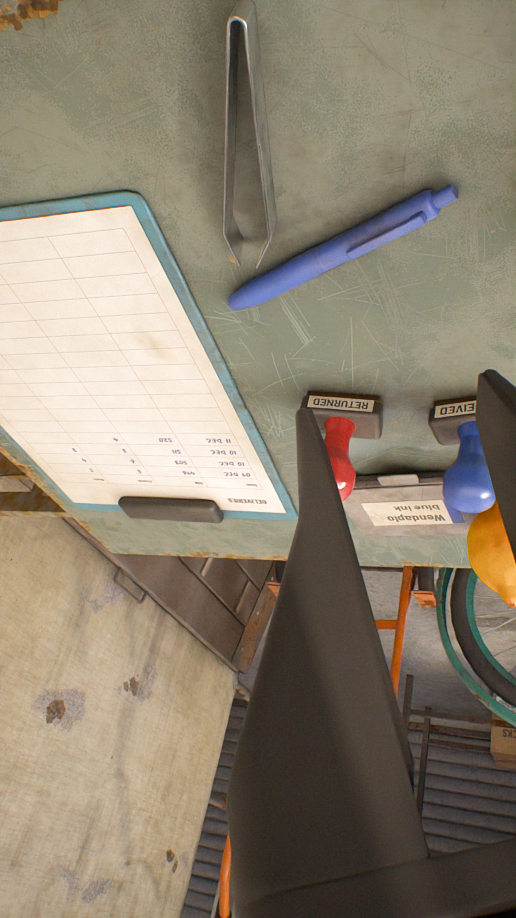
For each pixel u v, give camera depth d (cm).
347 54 26.3
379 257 33.9
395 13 24.8
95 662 170.3
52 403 51.0
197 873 398.1
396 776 7.5
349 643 8.9
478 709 356.3
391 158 29.4
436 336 37.5
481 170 29.0
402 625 194.9
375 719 8.0
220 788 421.2
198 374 44.2
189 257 36.6
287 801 7.5
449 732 392.8
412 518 51.2
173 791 201.9
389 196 31.0
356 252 32.0
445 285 34.4
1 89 30.7
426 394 41.6
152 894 191.2
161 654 197.4
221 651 221.2
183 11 26.3
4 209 36.2
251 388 44.8
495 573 44.4
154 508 59.6
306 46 26.4
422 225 31.8
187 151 31.3
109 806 174.4
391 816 7.2
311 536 10.4
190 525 64.1
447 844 363.1
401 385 41.4
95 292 39.9
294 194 32.0
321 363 41.3
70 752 161.4
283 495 55.0
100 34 27.7
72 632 162.8
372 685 8.4
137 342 42.9
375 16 25.0
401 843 7.0
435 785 381.4
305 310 38.0
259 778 7.7
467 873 6.7
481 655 164.5
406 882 6.7
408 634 289.8
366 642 8.8
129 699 182.9
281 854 7.1
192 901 390.2
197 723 215.3
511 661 290.0
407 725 320.3
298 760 7.8
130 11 26.7
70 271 38.9
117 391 47.8
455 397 41.3
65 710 160.1
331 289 36.3
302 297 37.2
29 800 149.1
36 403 51.4
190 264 37.0
